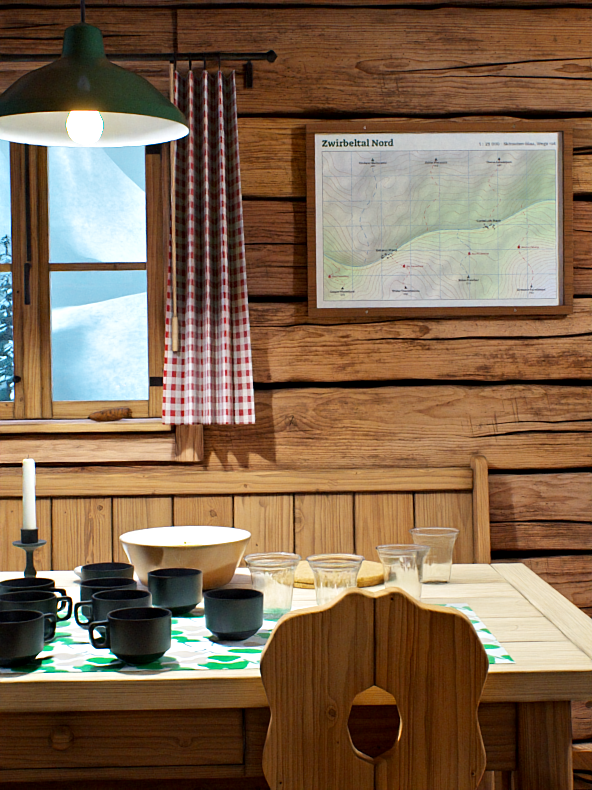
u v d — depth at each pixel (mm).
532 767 1784
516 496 3148
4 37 3074
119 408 3125
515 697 1708
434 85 3104
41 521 3067
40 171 3148
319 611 1629
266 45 3089
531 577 2398
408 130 3084
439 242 3108
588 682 1710
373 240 3103
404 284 3109
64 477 3054
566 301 3110
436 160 3101
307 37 3094
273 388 3206
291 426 3121
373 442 3131
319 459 3128
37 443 3088
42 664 1769
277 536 3080
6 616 1812
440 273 3111
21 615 1815
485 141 3103
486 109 3106
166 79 3067
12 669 1743
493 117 3113
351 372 3124
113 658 1799
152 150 3152
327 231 3099
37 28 3075
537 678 1708
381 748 1803
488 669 1647
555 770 1785
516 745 1817
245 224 3102
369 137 3095
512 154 3107
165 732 1789
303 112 3110
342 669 1643
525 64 3105
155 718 1788
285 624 1631
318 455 3128
